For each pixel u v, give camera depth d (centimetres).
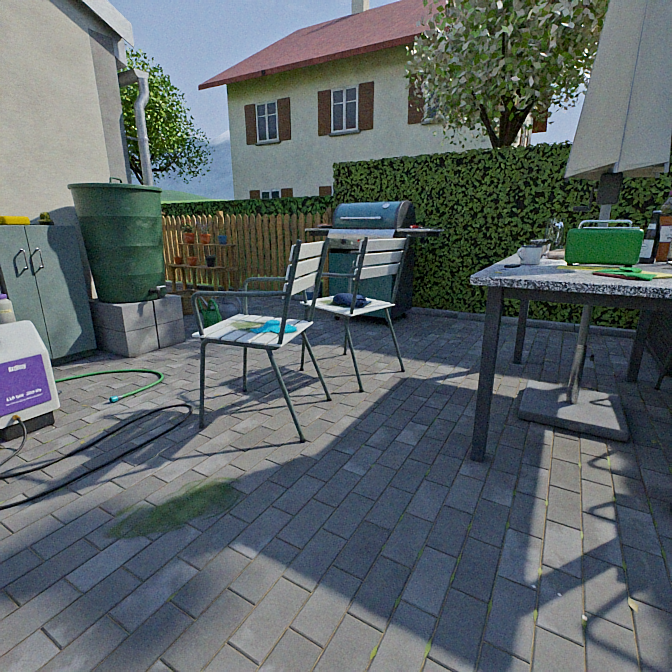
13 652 86.0
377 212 345.8
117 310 271.8
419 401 208.7
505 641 88.1
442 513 127.3
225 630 90.6
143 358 277.5
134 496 135.6
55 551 112.8
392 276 344.2
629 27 143.8
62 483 142.6
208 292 159.1
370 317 400.9
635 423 185.0
